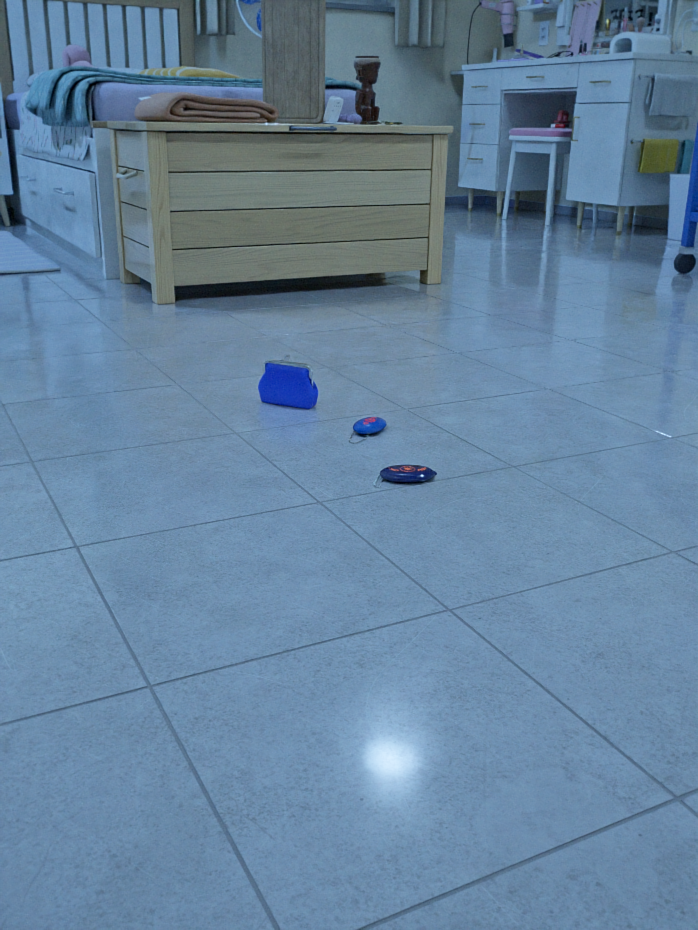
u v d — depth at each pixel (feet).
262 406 5.271
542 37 16.471
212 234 8.125
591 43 15.109
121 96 8.907
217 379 5.803
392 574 3.343
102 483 4.130
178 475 4.235
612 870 2.032
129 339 6.805
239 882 1.984
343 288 9.007
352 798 2.235
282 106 8.994
